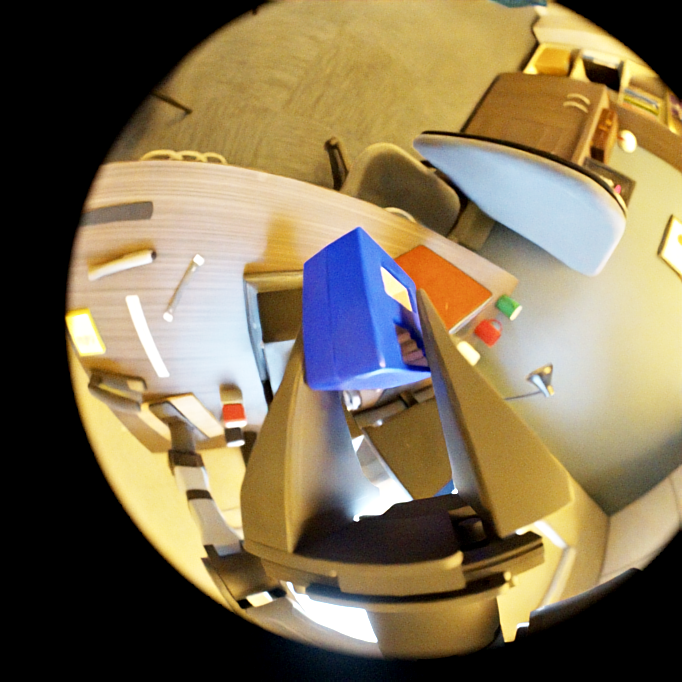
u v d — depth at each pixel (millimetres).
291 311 224
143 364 132
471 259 521
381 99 600
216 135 329
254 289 218
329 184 786
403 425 614
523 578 256
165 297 140
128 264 73
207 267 171
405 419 639
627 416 636
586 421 820
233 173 133
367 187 491
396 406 869
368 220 286
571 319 939
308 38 209
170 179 80
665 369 495
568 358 944
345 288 58
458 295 294
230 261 191
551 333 1022
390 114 679
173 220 108
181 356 190
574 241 313
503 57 540
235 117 330
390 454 504
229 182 136
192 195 112
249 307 229
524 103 601
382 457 486
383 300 62
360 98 555
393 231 326
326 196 224
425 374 79
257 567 59
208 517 86
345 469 67
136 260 82
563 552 342
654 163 379
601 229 195
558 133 539
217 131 320
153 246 100
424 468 503
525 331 1135
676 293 454
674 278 458
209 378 247
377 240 319
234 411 268
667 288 500
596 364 822
